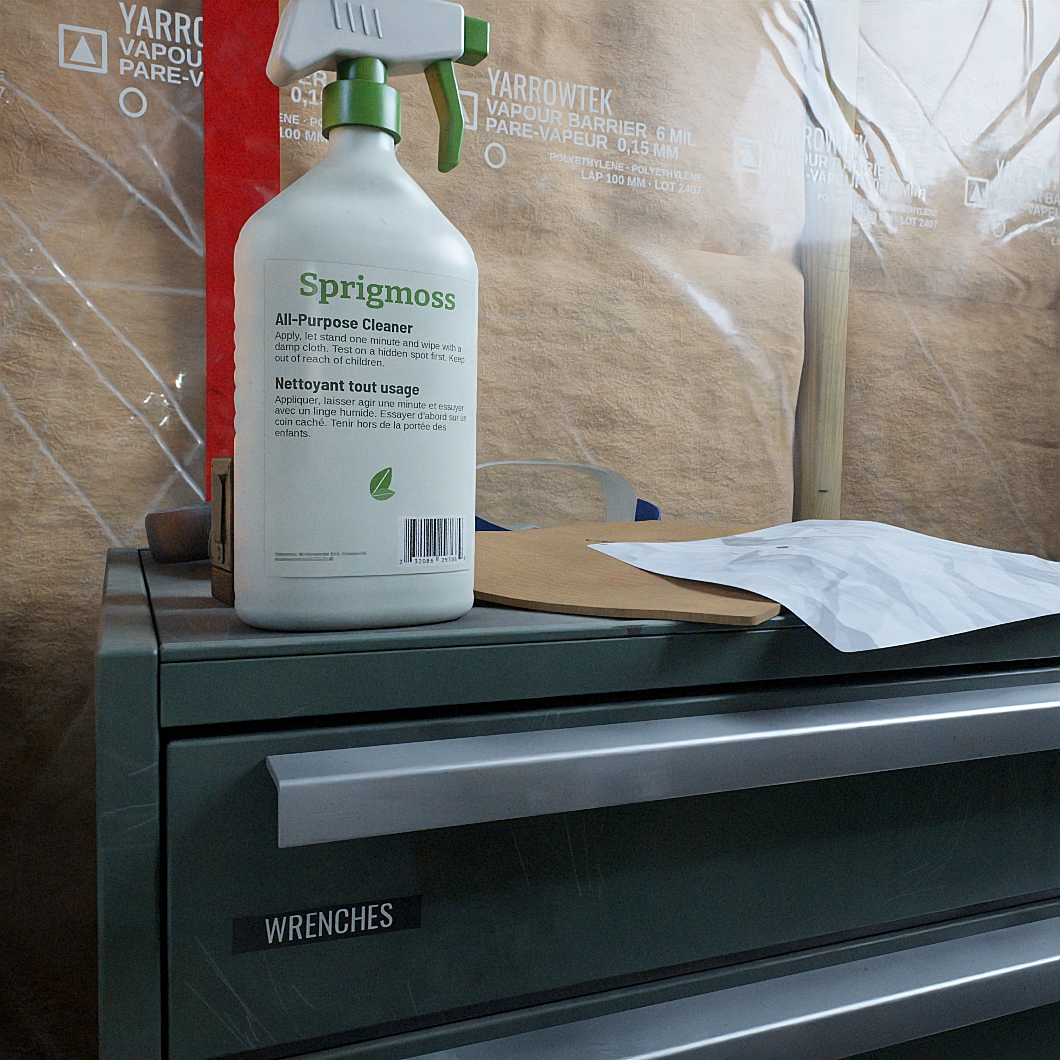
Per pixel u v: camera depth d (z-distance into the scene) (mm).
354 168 411
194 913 373
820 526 670
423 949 409
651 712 443
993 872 531
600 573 560
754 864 470
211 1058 380
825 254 1044
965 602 517
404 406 418
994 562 589
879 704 482
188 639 391
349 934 396
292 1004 390
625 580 547
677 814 452
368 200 413
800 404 1078
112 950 363
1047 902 552
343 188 409
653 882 450
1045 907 548
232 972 380
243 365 407
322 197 406
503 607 495
